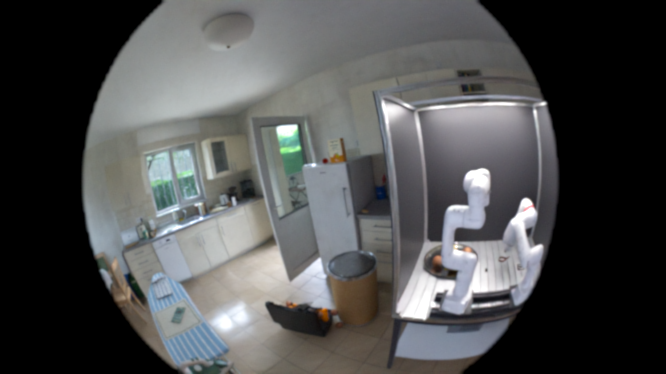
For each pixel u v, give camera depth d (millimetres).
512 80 295
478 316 489
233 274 2694
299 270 2546
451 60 1481
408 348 897
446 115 1062
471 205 539
